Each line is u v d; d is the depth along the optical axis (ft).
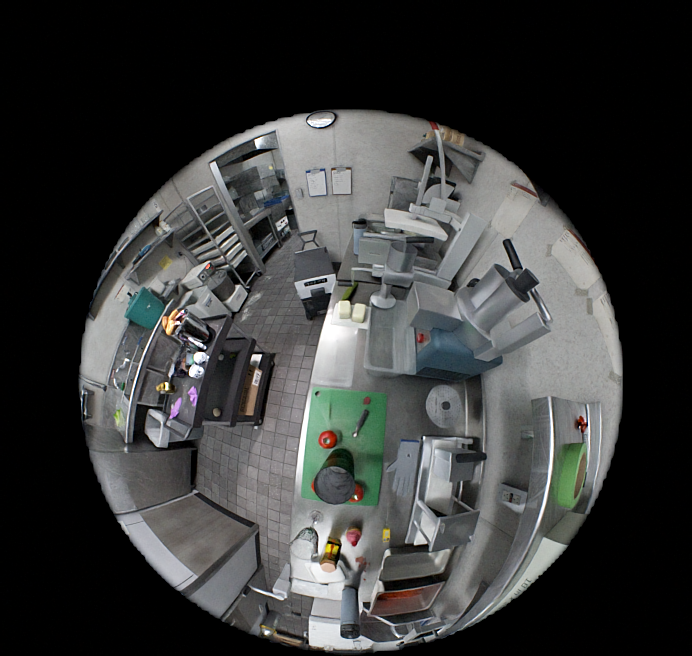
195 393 2.031
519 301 0.486
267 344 5.389
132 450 1.361
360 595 0.908
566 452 0.222
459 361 1.173
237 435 4.394
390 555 1.035
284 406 4.717
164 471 2.313
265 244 6.395
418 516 1.267
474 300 0.885
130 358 2.003
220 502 3.574
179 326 1.515
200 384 2.023
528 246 0.557
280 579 0.936
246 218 4.351
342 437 1.609
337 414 1.682
